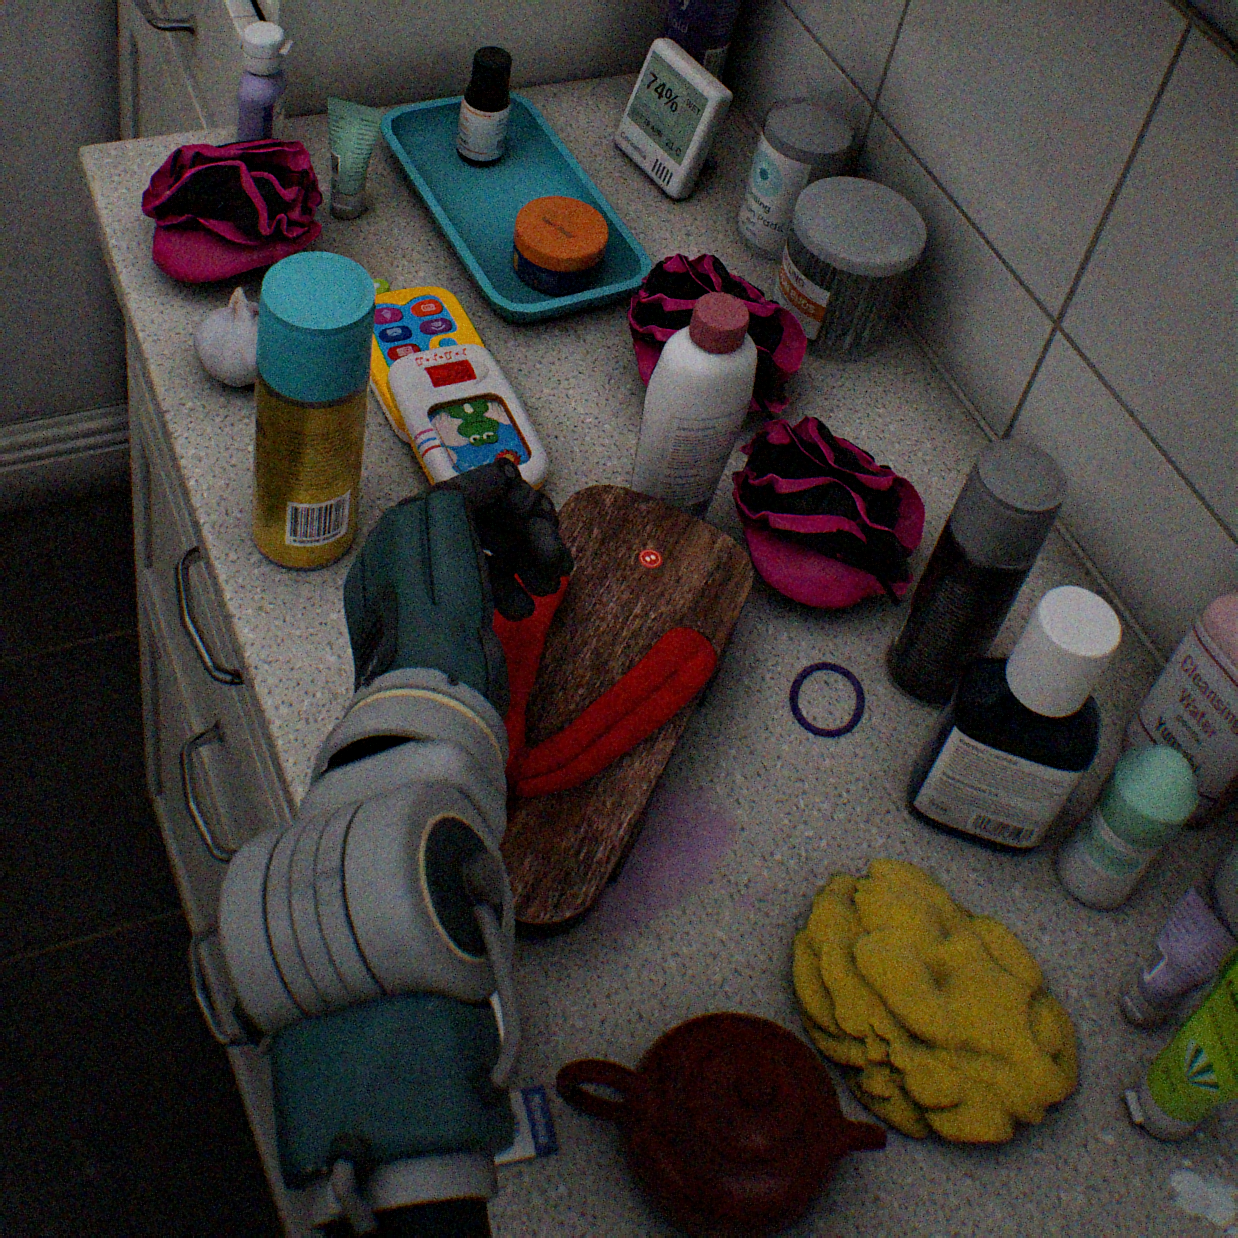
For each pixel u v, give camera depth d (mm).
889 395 1026
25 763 1655
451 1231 445
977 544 779
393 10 1114
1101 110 883
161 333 960
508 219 1082
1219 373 834
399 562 625
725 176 1163
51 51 1539
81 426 1854
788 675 856
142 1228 1347
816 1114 640
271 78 1038
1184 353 854
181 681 1237
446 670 578
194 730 1210
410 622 599
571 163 1108
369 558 646
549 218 1035
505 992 482
